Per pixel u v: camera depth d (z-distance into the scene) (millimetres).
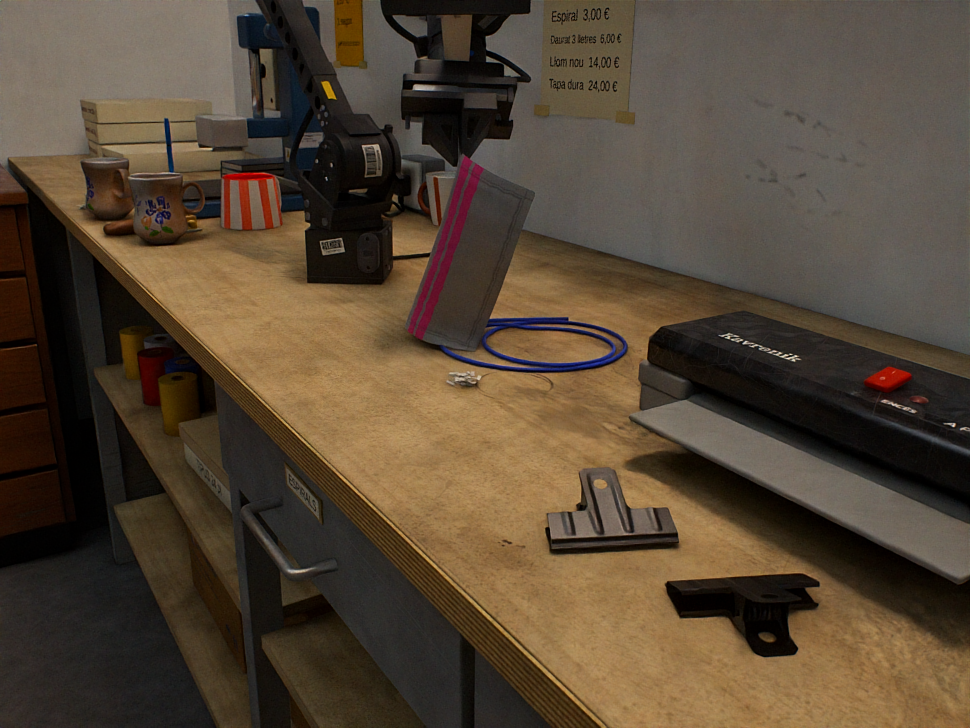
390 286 1078
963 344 872
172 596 1667
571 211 1368
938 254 878
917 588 468
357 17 1878
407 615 564
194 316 940
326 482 612
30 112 2389
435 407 703
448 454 619
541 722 440
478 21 792
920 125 872
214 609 1573
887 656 414
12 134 2380
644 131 1202
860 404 520
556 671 401
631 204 1249
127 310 1921
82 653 1747
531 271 1168
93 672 1694
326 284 1083
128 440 2006
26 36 2333
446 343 845
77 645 1771
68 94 2426
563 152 1360
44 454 1967
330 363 801
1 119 2356
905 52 872
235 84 2648
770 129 1025
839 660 410
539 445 636
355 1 1873
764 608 427
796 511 547
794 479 510
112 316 1907
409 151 1785
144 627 1830
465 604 459
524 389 745
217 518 1279
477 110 787
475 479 583
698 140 1122
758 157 1046
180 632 1563
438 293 833
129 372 1819
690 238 1163
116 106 2214
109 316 1904
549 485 576
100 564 2054
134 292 1110
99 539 2161
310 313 958
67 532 2095
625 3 1189
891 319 934
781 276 1047
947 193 860
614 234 1291
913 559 433
